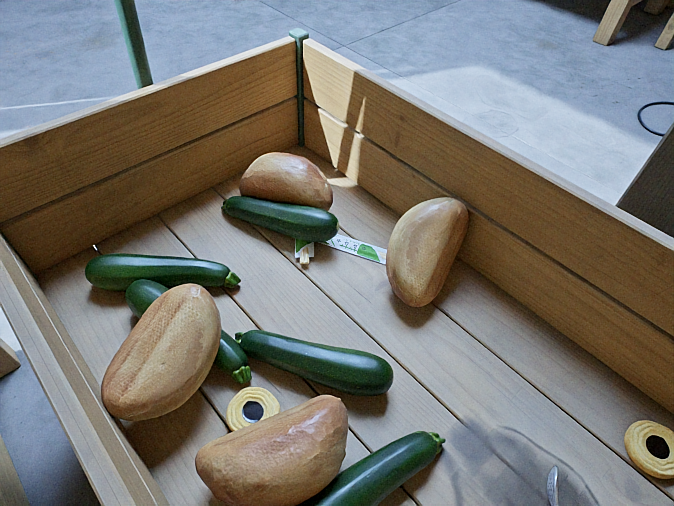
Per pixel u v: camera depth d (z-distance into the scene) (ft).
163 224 2.302
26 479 2.441
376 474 1.426
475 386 1.779
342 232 2.300
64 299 1.991
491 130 4.694
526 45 5.991
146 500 1.072
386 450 1.494
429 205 1.895
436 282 1.915
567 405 1.739
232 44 5.784
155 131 2.037
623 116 4.935
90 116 1.802
